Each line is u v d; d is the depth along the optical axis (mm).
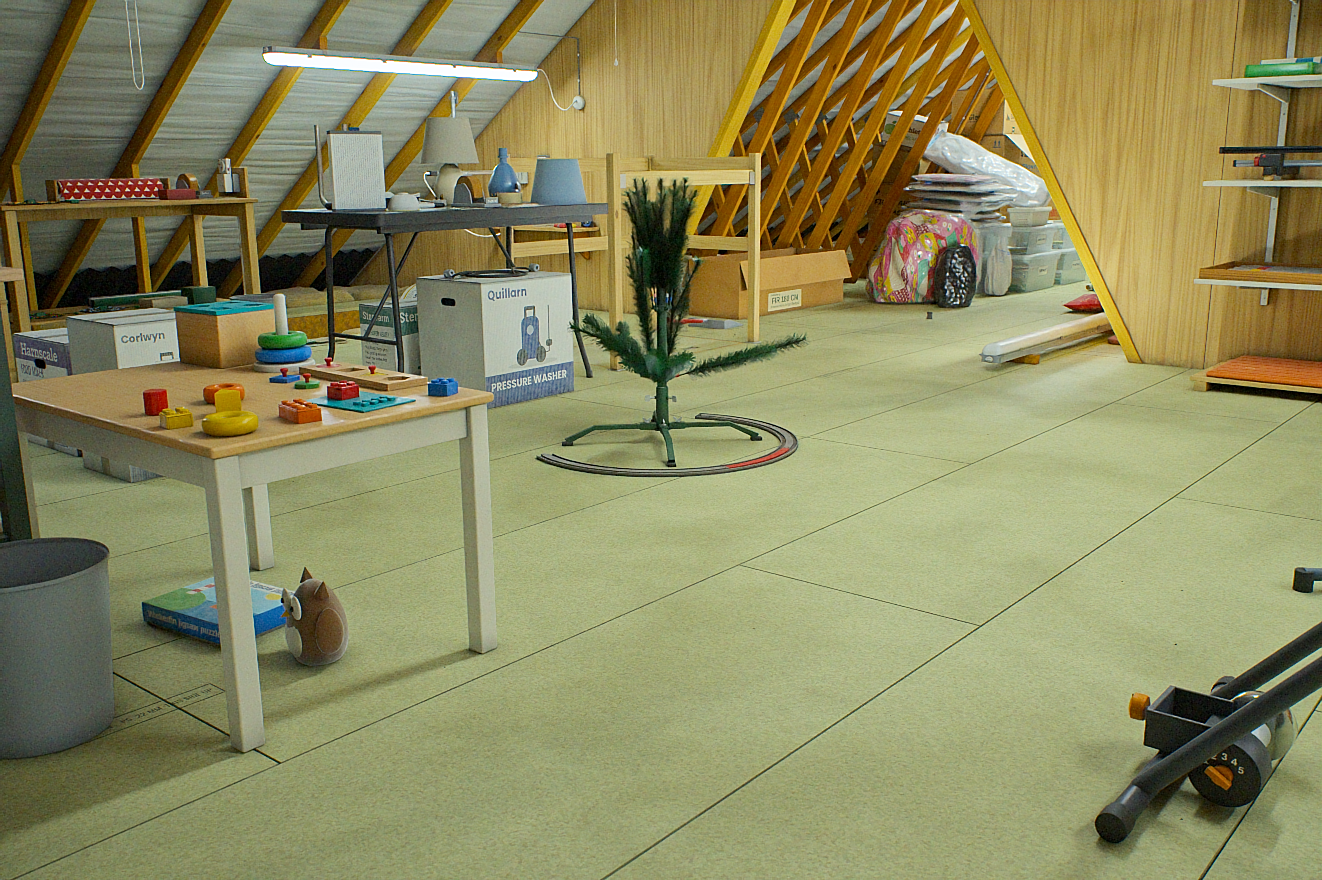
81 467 3693
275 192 7390
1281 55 4844
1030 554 2808
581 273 7562
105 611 1941
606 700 2062
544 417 4368
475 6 6576
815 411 4436
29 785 1793
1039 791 1753
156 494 3382
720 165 6067
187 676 2172
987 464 3642
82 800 1749
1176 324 5298
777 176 7452
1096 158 5389
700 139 6778
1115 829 1611
